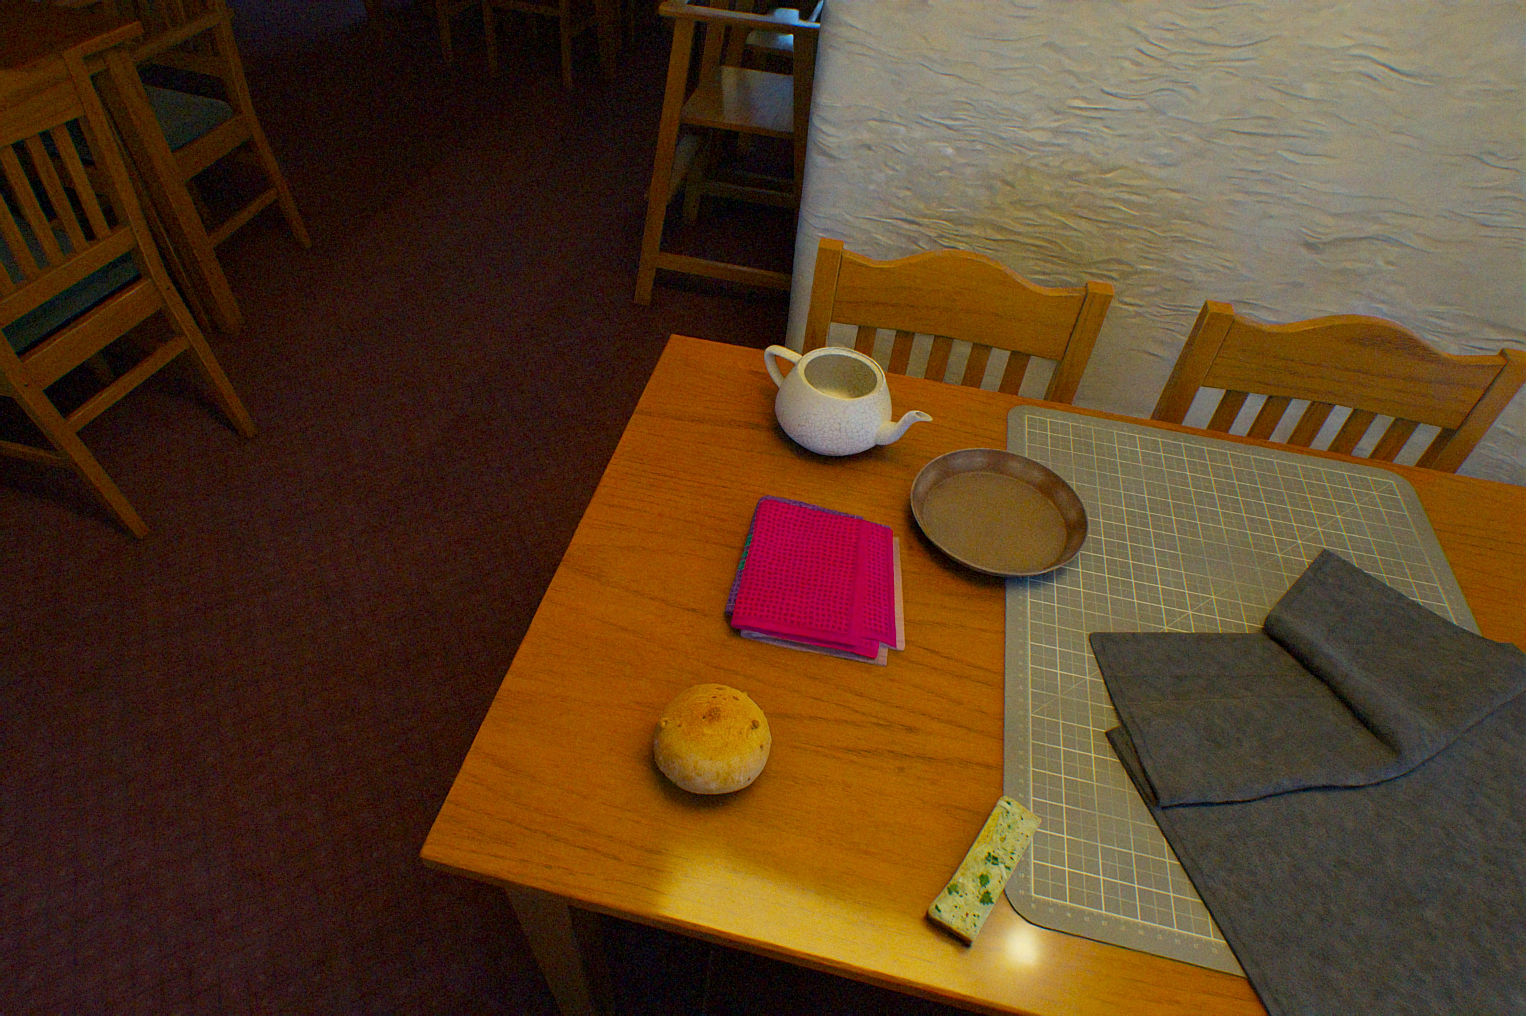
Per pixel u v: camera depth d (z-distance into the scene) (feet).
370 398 6.818
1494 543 2.946
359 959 4.048
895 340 3.650
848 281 3.513
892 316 3.565
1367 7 3.575
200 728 4.811
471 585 5.597
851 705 2.382
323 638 5.260
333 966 4.022
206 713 4.876
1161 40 3.882
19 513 5.821
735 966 2.771
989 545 2.789
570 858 2.055
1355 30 3.639
